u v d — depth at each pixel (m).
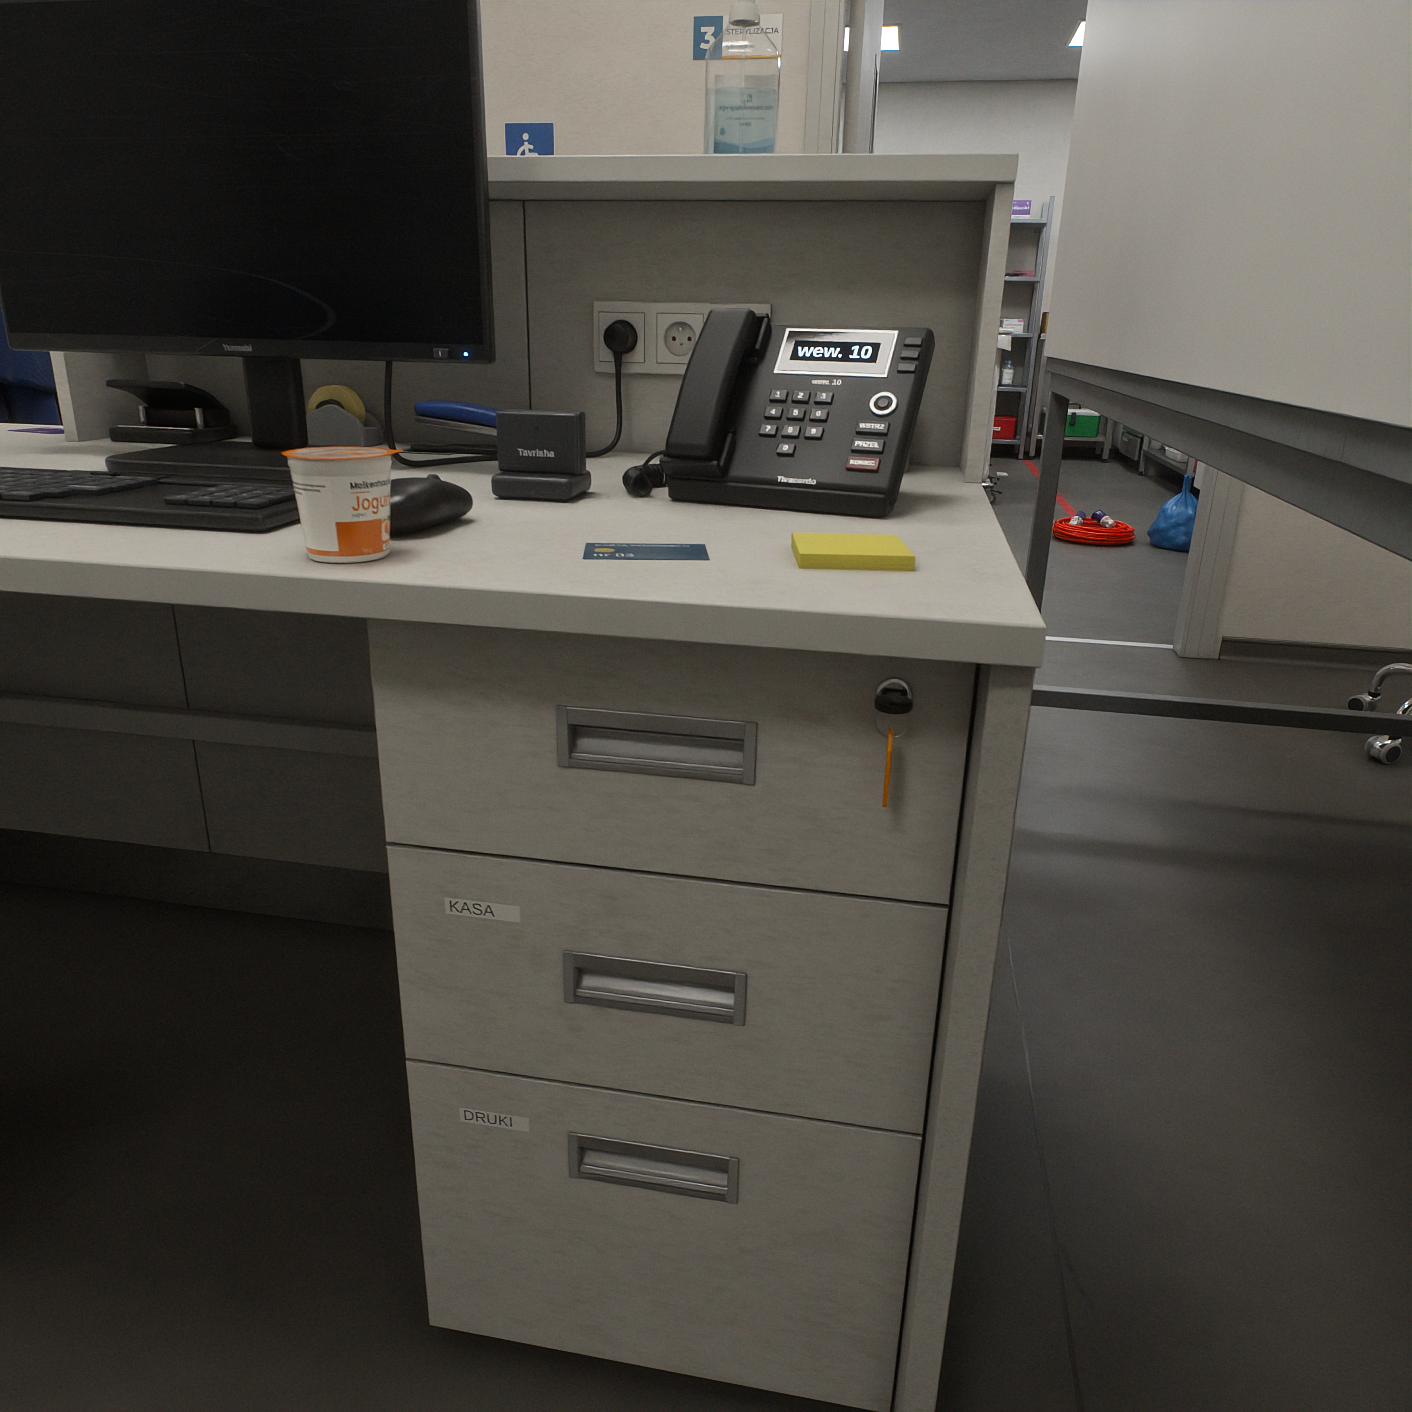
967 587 0.651
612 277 1.247
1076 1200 1.148
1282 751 2.416
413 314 1.019
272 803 1.589
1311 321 0.598
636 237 1.227
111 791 1.639
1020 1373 0.955
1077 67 7.120
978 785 0.629
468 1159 0.885
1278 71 0.699
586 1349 0.934
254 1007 1.439
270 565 0.668
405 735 0.760
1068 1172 1.186
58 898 1.696
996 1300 1.027
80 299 1.078
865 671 0.680
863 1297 0.854
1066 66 7.100
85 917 1.644
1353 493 0.559
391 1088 1.293
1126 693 2.101
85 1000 1.445
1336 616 3.007
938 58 6.968
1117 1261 1.073
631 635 0.617
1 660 1.595
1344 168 0.569
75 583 0.676
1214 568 3.015
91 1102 1.259
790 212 1.188
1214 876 1.847
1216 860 1.904
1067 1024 1.441
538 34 2.896
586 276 1.252
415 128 0.962
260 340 1.057
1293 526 2.950
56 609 1.547
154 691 1.562
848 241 1.186
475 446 1.263
